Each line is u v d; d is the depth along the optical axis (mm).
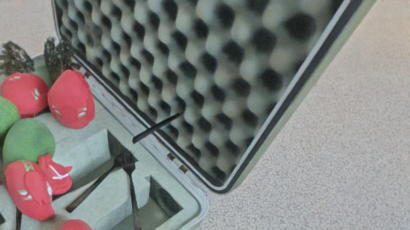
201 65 322
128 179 429
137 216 399
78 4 435
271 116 272
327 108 676
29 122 390
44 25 801
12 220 398
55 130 469
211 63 318
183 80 352
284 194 573
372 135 642
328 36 205
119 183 425
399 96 696
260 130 290
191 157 420
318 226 543
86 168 497
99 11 411
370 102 686
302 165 604
